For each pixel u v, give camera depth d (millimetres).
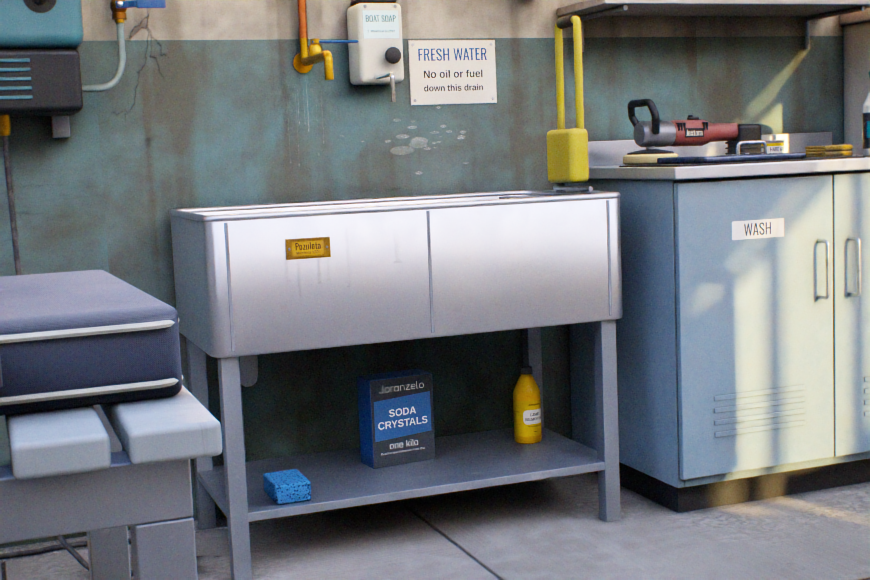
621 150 3452
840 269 3045
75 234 2965
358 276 2674
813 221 3004
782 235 2974
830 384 3066
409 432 3020
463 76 3281
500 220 2783
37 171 2921
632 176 3015
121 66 2894
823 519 2926
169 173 3031
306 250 2625
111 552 1293
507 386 3413
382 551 2825
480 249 2771
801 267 3003
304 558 2798
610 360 2940
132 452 807
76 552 2759
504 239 2790
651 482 3133
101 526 822
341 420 3248
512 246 2799
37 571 2785
